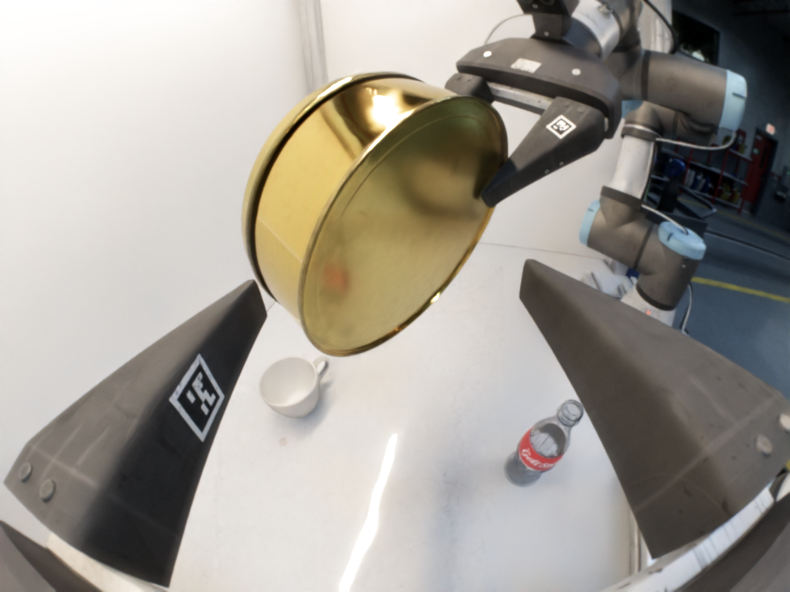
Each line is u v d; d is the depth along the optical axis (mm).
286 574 229
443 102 93
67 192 187
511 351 491
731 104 115
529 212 707
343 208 97
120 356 285
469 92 193
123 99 220
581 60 134
